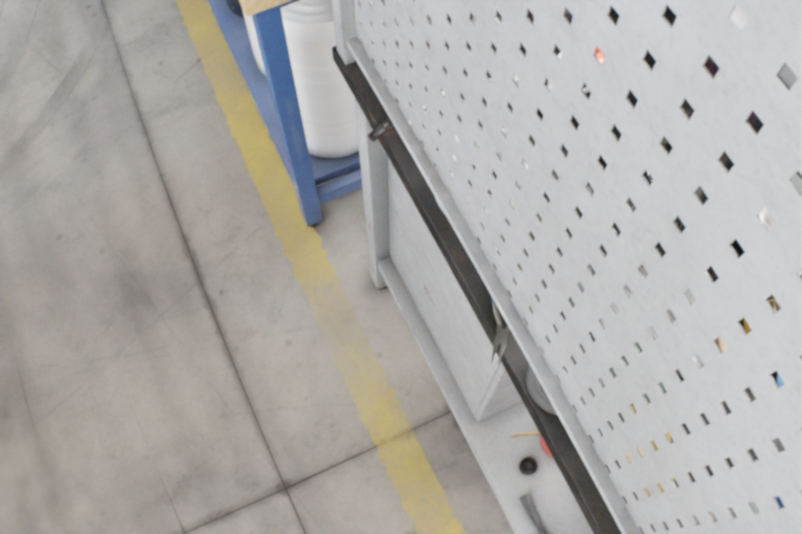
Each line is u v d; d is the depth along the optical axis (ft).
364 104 3.360
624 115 1.455
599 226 1.784
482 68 2.048
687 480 1.873
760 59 1.009
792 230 1.106
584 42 1.473
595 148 1.634
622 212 1.641
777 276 1.191
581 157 1.718
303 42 4.616
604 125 1.550
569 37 1.521
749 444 1.494
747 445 1.504
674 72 1.231
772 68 0.993
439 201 2.914
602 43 1.410
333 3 3.142
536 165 1.990
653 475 2.090
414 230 4.334
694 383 1.636
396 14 2.554
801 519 1.386
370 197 4.573
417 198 3.167
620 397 2.102
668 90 1.273
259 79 6.315
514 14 1.712
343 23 3.170
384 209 4.789
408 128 3.024
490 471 4.893
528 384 2.825
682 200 1.386
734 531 1.710
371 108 3.348
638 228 1.601
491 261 2.759
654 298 1.663
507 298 2.733
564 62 1.592
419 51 2.499
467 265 3.042
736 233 1.259
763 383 1.358
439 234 3.097
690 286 1.488
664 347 1.713
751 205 1.184
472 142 2.398
